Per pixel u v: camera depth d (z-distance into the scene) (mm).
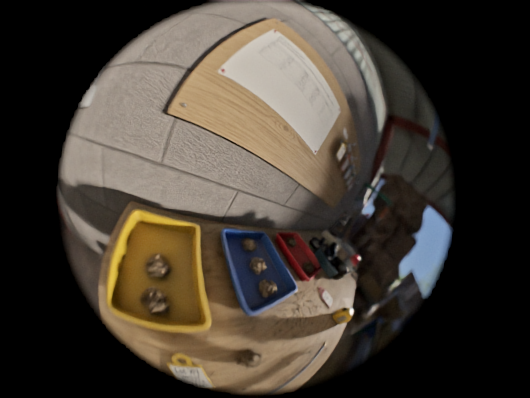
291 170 363
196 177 266
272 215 503
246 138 244
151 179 205
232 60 107
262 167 332
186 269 175
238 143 244
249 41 70
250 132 238
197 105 155
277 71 150
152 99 100
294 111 238
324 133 319
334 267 337
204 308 105
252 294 202
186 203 294
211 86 139
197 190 288
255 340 87
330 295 274
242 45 78
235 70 129
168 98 121
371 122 423
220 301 154
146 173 190
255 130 240
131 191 183
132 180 172
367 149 601
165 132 166
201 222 328
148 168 187
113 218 163
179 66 76
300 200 529
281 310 182
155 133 154
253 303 179
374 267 1451
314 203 620
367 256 1779
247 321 131
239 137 236
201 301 115
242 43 72
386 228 1801
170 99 126
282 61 129
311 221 780
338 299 255
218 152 254
